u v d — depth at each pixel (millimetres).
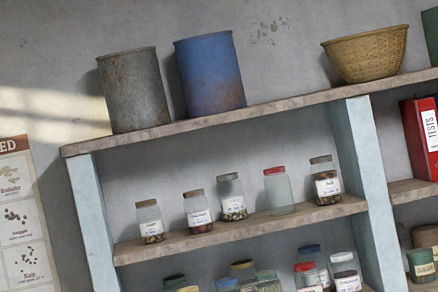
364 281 3566
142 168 3500
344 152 3435
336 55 3326
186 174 3516
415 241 3511
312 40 3546
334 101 3418
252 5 3521
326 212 3232
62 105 3466
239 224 3305
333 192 3310
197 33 3505
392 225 3276
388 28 3250
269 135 3541
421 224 3606
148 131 3167
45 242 3471
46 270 3474
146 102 3229
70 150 3144
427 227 3516
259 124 3536
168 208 3513
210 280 3536
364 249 3450
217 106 3248
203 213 3274
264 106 3202
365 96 3254
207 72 3243
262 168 3542
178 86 3504
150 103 3235
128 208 3499
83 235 3176
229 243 3538
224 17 3513
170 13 3493
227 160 3529
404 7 3576
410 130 3469
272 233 3553
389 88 3244
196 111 3276
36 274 3471
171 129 3174
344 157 3452
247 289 3419
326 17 3549
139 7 3482
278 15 3532
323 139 3561
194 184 3520
